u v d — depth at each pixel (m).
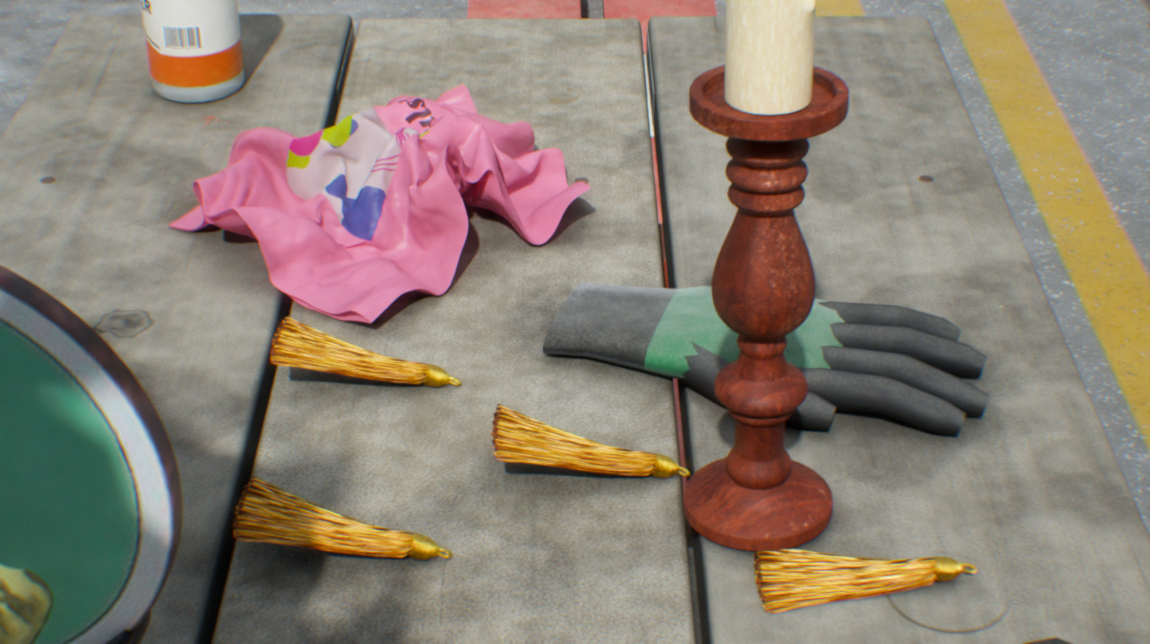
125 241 1.181
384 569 0.906
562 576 0.902
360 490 0.960
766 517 0.915
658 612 0.879
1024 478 0.969
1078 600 0.886
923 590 0.892
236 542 0.926
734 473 0.923
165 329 1.091
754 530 0.911
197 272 1.148
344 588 0.894
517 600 0.886
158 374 1.051
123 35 1.460
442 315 1.106
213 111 1.343
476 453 0.988
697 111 0.822
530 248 1.175
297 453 0.987
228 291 1.129
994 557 0.913
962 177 1.257
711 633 0.869
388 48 1.440
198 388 1.039
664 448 0.992
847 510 0.945
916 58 1.425
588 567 0.907
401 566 0.908
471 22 1.484
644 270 1.152
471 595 0.889
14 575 0.372
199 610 0.881
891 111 1.345
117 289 1.130
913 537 0.927
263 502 0.905
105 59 1.421
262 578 0.900
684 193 1.236
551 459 0.946
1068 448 0.991
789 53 0.805
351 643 0.860
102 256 1.164
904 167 1.269
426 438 0.999
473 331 1.091
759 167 0.833
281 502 0.909
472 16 3.119
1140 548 0.920
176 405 1.025
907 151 1.290
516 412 0.976
